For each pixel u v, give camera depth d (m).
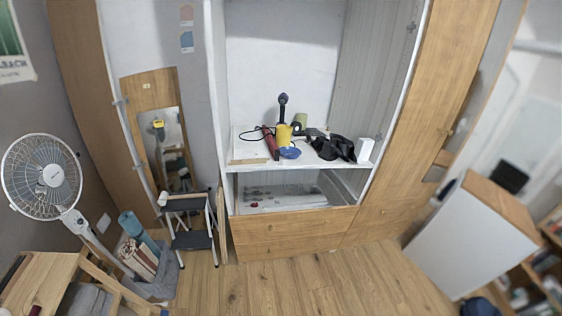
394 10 0.365
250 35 0.697
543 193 0.509
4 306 0.184
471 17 0.233
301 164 0.674
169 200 0.949
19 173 0.259
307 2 0.588
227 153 0.734
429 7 0.257
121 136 0.845
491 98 1.087
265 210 1.099
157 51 0.653
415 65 0.403
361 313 0.891
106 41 0.522
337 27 0.689
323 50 0.786
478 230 0.654
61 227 0.622
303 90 0.955
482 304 0.635
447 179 2.067
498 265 0.543
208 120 1.002
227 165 0.649
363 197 0.861
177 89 0.814
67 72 0.510
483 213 0.615
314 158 0.725
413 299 0.915
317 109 1.053
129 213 0.680
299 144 0.846
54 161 0.370
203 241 1.018
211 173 1.280
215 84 0.428
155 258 0.789
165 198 0.904
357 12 0.542
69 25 0.367
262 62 0.811
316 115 1.083
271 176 1.261
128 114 0.800
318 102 1.019
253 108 0.999
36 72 0.360
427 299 0.896
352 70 0.731
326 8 0.612
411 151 0.665
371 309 0.904
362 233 1.107
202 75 0.806
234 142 0.762
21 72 0.286
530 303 0.483
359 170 0.843
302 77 0.896
